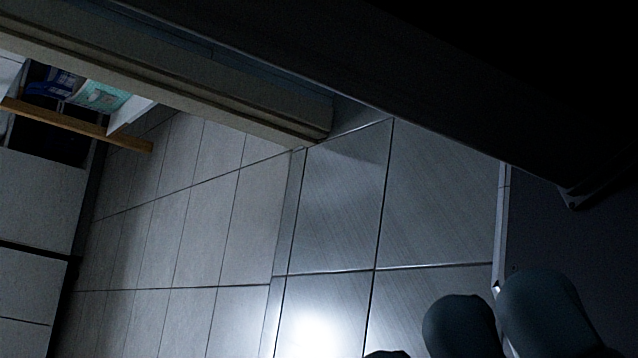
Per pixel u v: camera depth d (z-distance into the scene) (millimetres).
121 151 2994
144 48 1262
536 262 594
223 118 1465
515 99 473
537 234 601
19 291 2899
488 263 974
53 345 3167
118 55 1247
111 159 3118
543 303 103
